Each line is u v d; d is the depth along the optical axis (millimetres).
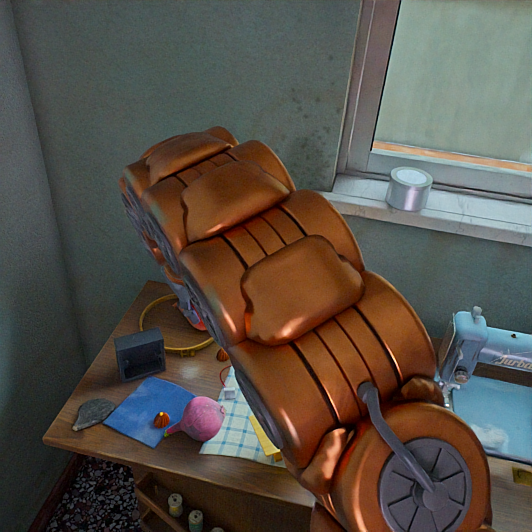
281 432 283
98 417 927
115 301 1407
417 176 1064
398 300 304
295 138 1020
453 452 284
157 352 1005
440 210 1039
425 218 1023
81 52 1019
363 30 964
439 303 1169
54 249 1304
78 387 987
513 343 868
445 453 285
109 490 1614
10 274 1150
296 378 282
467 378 881
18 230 1148
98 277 1369
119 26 972
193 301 350
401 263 1131
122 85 1039
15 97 1057
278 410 277
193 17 932
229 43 944
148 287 1228
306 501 837
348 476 275
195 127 1056
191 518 1116
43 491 1484
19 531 1395
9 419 1251
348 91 1013
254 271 298
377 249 1124
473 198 1086
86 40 1002
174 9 932
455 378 887
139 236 678
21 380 1270
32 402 1338
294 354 289
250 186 333
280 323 289
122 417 936
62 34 1006
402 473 278
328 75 937
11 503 1330
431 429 285
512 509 847
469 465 289
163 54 984
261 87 977
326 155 1026
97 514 1553
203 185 339
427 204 1054
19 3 990
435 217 1018
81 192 1219
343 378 286
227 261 307
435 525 279
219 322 305
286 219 323
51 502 1520
